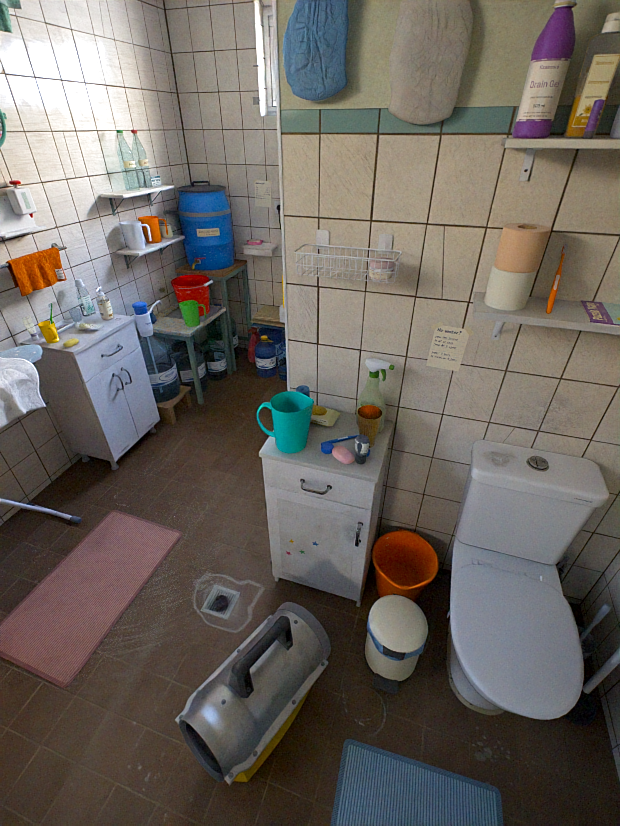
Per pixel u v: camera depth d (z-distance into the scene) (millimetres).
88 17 2068
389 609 1439
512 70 896
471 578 1373
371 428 1327
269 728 1191
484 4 855
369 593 1804
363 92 1001
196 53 2611
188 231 2885
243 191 3002
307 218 1210
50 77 1940
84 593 1803
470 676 1138
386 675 1476
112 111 2307
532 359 1233
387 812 1225
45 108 1944
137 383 2440
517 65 890
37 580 1861
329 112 1046
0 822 1213
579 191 976
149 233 2509
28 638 1645
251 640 1357
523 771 1305
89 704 1460
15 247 1928
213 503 2238
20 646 1620
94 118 2205
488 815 1219
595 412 1263
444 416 1441
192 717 1129
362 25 933
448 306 1224
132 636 1655
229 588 1826
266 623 1420
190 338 2726
